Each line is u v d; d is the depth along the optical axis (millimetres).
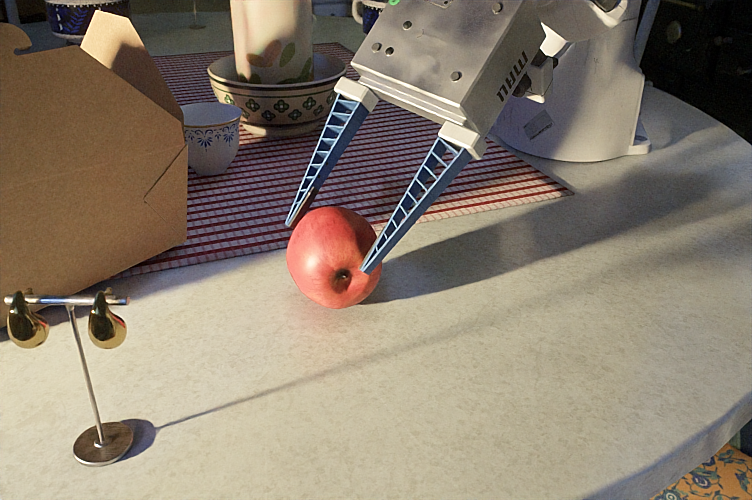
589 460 356
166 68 1006
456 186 653
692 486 705
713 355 435
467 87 413
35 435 365
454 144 428
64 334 443
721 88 2435
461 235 571
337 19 1356
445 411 386
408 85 434
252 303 477
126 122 441
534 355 432
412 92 439
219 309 470
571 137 710
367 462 352
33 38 1167
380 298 486
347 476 344
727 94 2413
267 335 445
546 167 704
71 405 385
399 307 476
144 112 448
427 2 447
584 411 388
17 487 334
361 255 437
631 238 572
